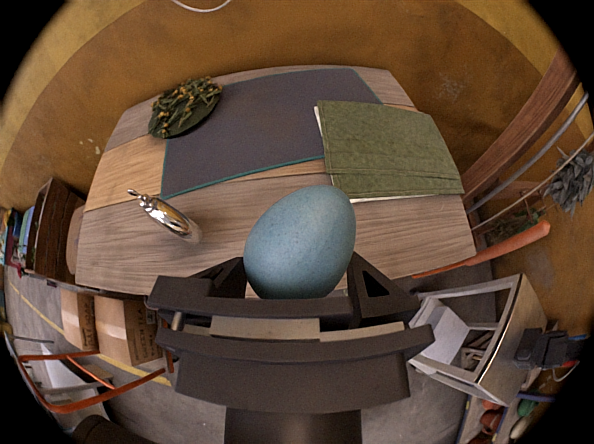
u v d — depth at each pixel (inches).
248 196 11.83
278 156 12.62
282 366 2.19
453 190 11.53
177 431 24.35
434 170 11.69
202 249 10.73
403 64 16.83
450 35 11.12
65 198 23.13
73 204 25.84
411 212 11.35
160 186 12.27
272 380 2.04
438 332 24.22
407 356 2.45
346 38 14.52
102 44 7.51
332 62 17.47
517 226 16.03
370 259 10.44
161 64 13.75
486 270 38.77
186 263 10.44
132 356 19.27
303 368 2.16
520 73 10.33
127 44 9.50
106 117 16.59
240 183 12.15
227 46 14.28
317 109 13.78
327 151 11.98
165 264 10.39
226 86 15.87
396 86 16.12
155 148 13.63
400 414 27.30
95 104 13.84
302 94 14.96
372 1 9.95
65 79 7.46
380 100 15.04
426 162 11.91
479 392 11.56
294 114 14.02
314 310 2.69
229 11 10.60
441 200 11.63
